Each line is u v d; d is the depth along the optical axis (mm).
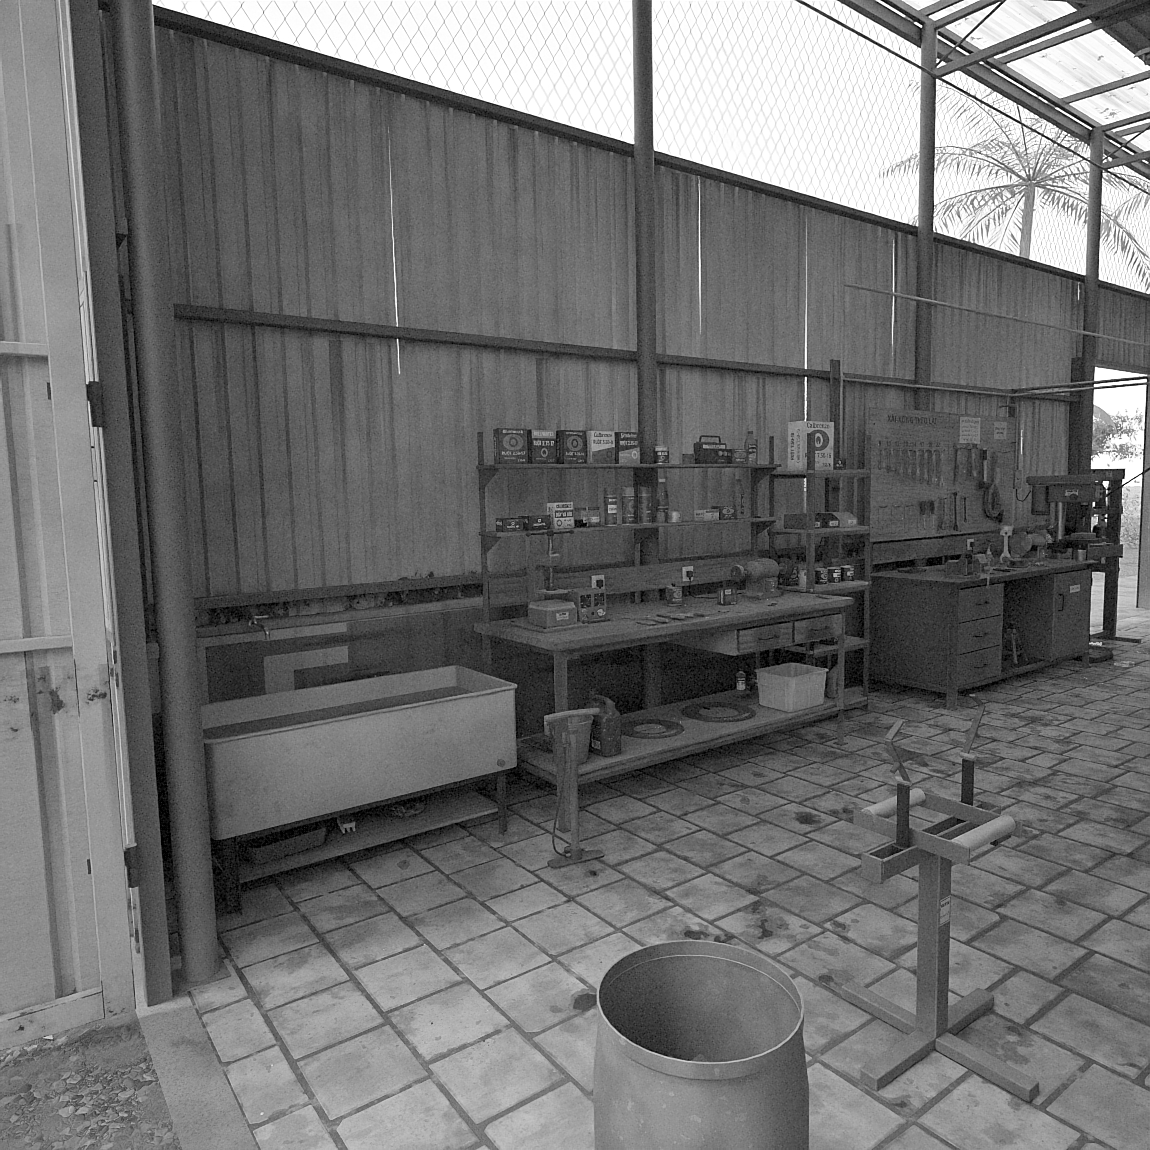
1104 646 7290
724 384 5321
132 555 2372
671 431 5078
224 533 3616
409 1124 1996
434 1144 1933
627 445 4435
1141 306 8870
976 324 7017
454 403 4232
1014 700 5722
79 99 2224
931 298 6264
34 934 2273
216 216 3509
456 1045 2278
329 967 2667
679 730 4332
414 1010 2435
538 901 3066
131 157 2343
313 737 3103
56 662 2256
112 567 2348
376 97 3890
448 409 4191
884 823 2165
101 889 2317
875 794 4047
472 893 3139
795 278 5641
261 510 3718
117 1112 2060
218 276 3539
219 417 3589
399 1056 2238
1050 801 3912
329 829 3476
